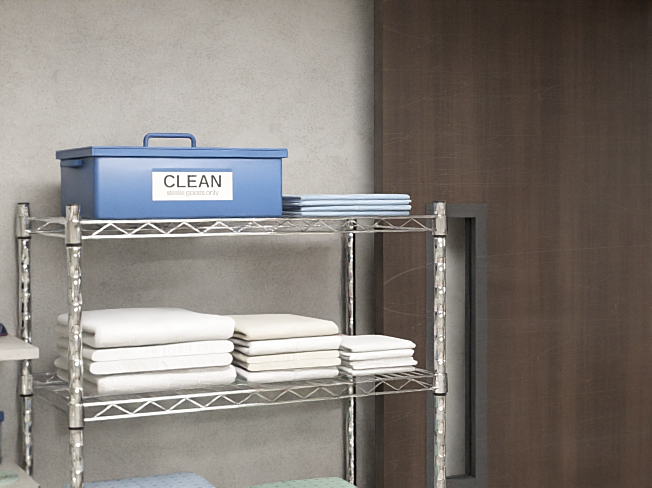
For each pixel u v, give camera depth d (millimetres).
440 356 2490
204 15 2693
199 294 2712
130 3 2616
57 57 2549
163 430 2686
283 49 2782
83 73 2575
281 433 2816
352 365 2457
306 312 2833
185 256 2694
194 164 2285
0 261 2512
